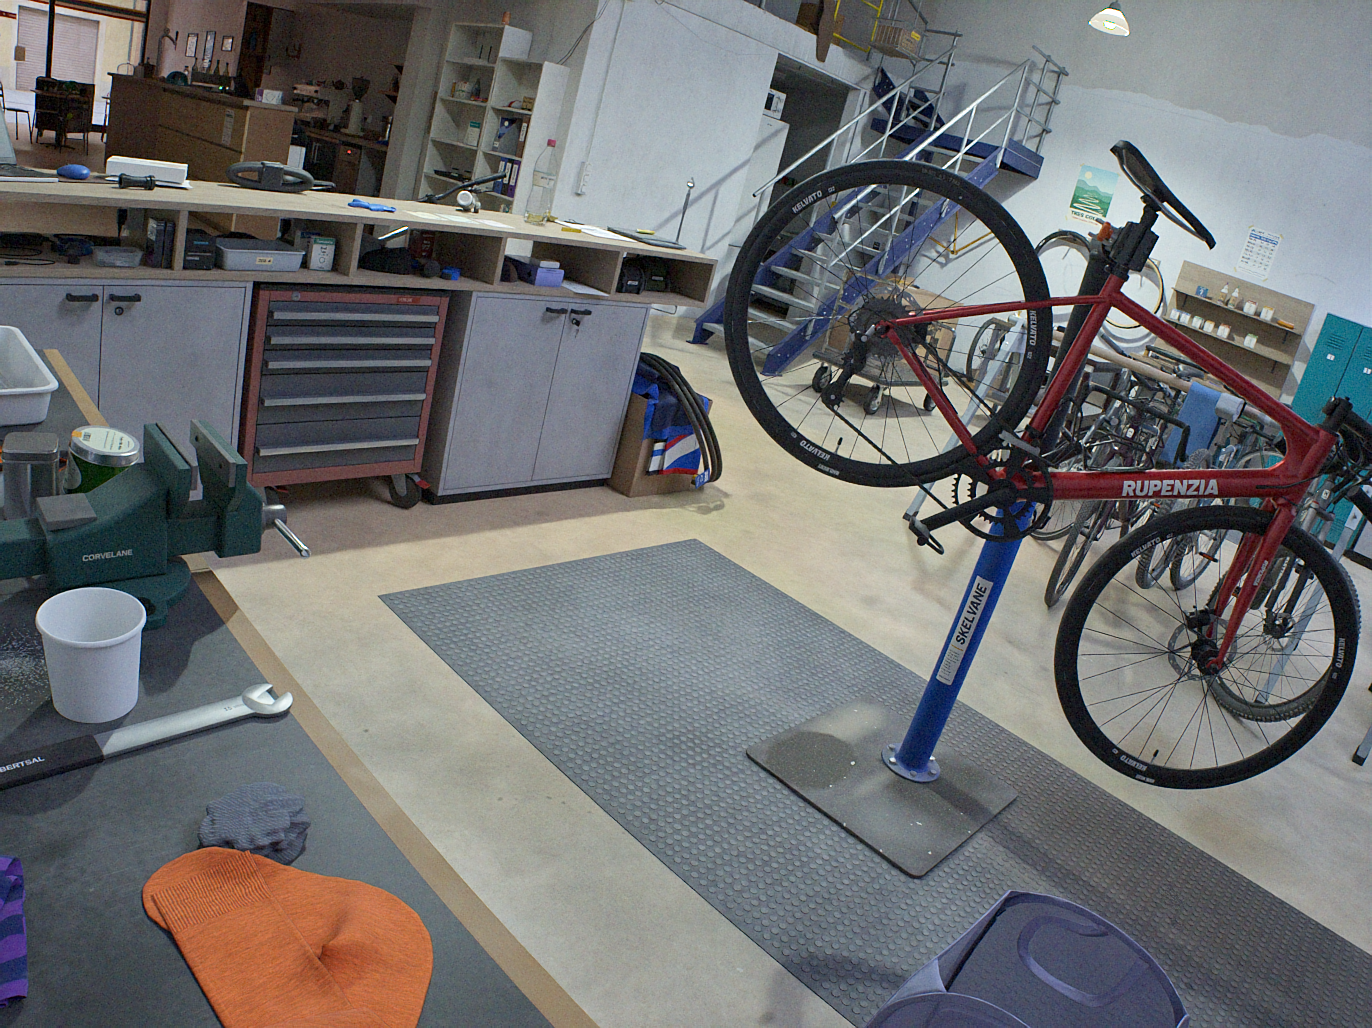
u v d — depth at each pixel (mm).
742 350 1943
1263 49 6986
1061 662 1915
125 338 2257
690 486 4178
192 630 843
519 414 3383
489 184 7218
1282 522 1654
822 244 9455
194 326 2385
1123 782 2658
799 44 7897
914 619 3424
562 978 1573
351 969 546
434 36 7641
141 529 836
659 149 7381
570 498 3697
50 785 612
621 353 3612
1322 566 1695
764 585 3372
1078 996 1191
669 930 1746
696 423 3755
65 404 1252
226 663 812
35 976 475
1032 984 1267
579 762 2168
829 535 4035
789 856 2029
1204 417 3923
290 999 515
